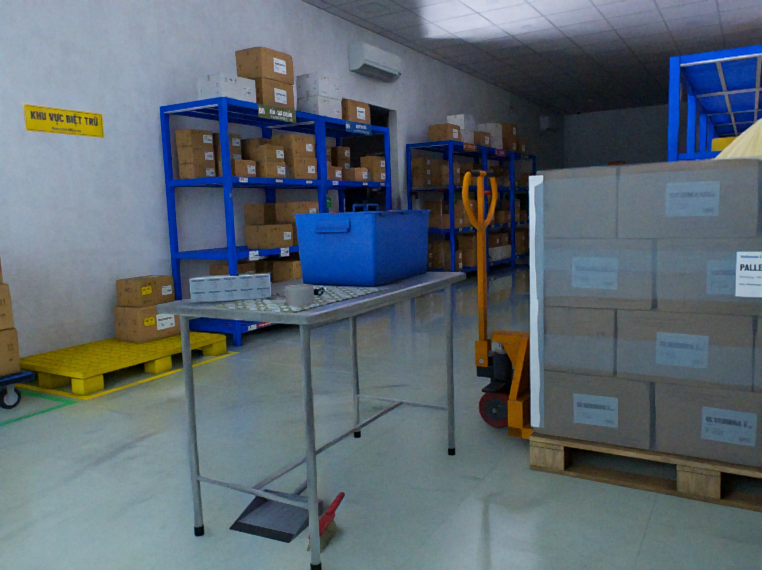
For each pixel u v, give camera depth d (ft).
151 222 16.907
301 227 7.624
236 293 6.473
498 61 32.656
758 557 6.054
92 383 12.496
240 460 8.833
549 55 31.741
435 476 8.084
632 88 41.969
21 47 13.799
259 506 7.405
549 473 8.062
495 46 29.553
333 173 20.225
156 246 17.074
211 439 9.697
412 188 28.977
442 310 21.016
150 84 16.751
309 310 5.724
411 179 29.819
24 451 9.486
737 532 6.512
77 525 7.137
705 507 7.054
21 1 13.774
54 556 6.502
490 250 33.175
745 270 6.750
